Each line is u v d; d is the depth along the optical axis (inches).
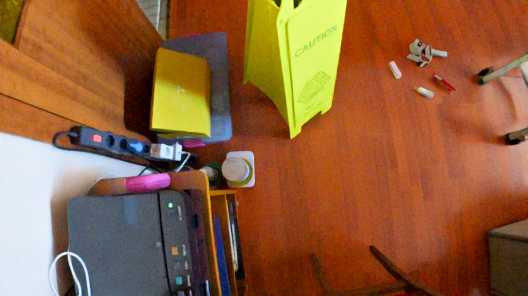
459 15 56.44
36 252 17.32
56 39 21.93
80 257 18.88
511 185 49.09
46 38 20.47
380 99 52.87
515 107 52.13
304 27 24.46
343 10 26.72
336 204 49.66
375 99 52.88
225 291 34.46
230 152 47.98
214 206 37.51
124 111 36.58
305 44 27.13
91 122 28.17
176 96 37.83
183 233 19.17
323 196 49.96
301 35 25.28
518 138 47.70
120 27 35.66
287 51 26.58
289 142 51.76
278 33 23.22
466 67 53.94
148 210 19.49
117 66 34.91
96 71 29.53
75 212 19.52
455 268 46.66
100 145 25.97
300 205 49.78
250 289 47.31
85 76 27.21
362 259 47.78
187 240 19.08
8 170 15.82
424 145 51.11
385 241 48.21
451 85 50.68
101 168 29.36
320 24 25.75
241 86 53.82
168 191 19.70
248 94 53.51
